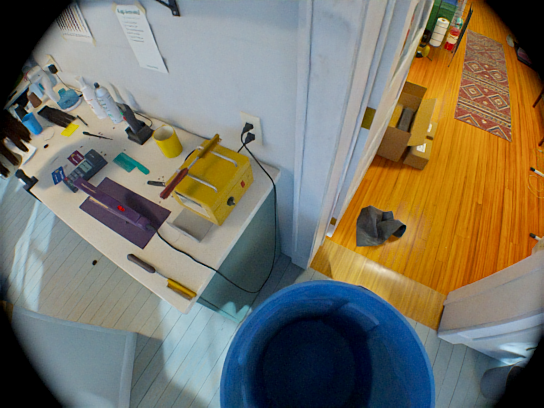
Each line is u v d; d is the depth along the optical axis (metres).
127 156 0.954
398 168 1.994
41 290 1.594
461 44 2.992
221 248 0.761
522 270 0.906
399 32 0.584
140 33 0.680
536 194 1.830
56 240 1.788
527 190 1.852
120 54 0.823
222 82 0.701
